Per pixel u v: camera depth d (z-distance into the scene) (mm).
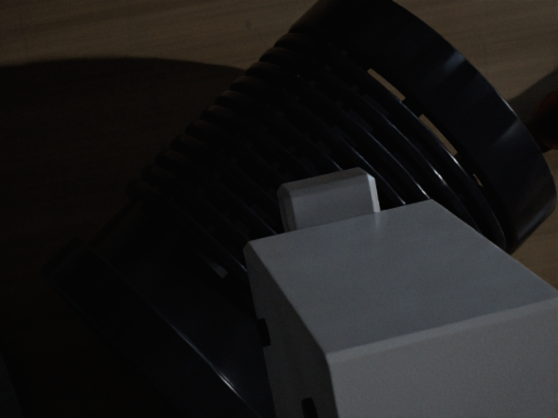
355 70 467
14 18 577
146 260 460
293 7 581
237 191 466
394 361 252
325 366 250
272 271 306
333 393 251
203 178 464
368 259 301
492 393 256
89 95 571
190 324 449
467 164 469
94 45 576
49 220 560
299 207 340
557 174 570
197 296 451
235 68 575
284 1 582
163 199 465
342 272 296
